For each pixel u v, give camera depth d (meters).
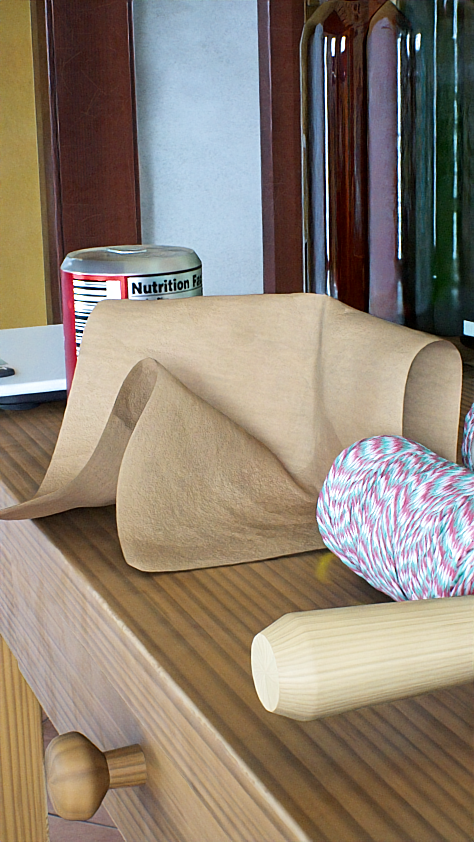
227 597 0.533
